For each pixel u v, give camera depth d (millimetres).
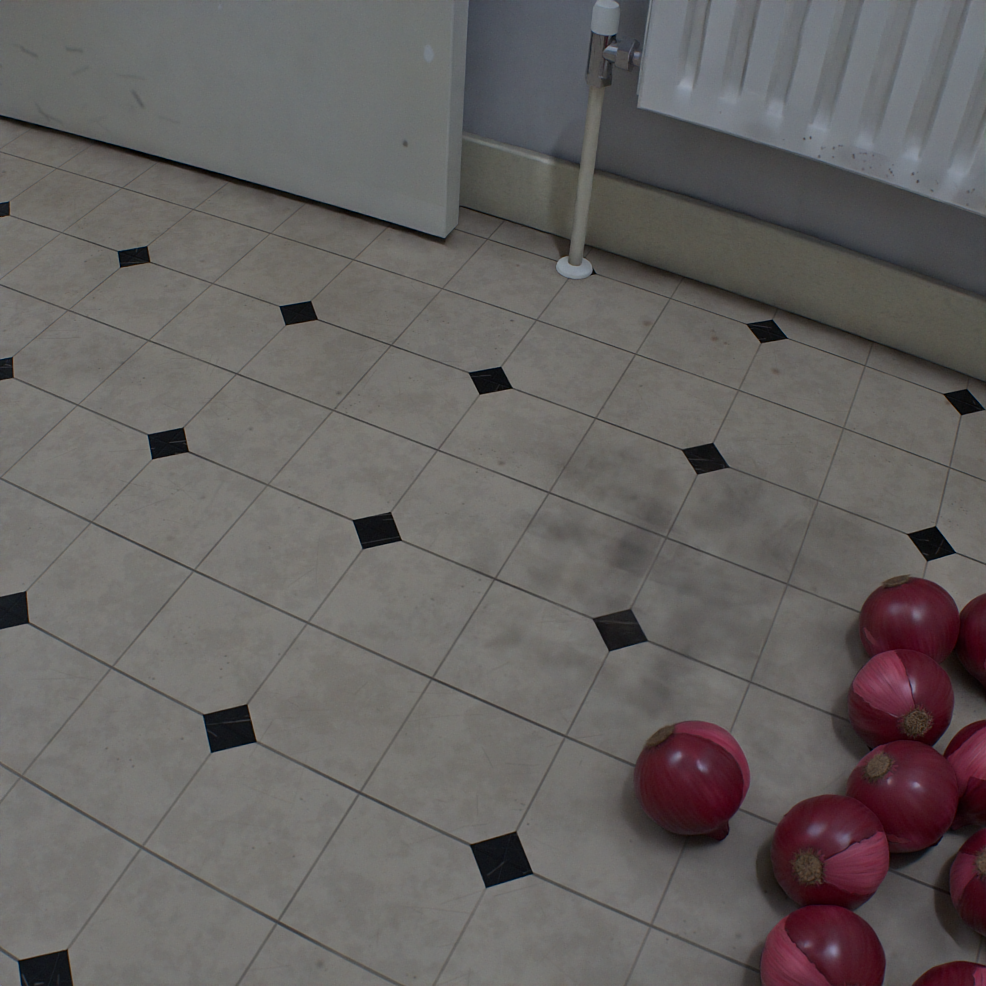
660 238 1165
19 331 1062
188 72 1180
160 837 711
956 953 682
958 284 1056
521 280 1162
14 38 1252
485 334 1095
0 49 1274
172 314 1091
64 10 1190
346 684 806
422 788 751
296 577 871
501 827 734
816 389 1070
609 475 970
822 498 967
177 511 911
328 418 999
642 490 960
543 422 1012
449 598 867
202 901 682
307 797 740
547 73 1107
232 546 889
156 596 849
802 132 933
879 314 1105
